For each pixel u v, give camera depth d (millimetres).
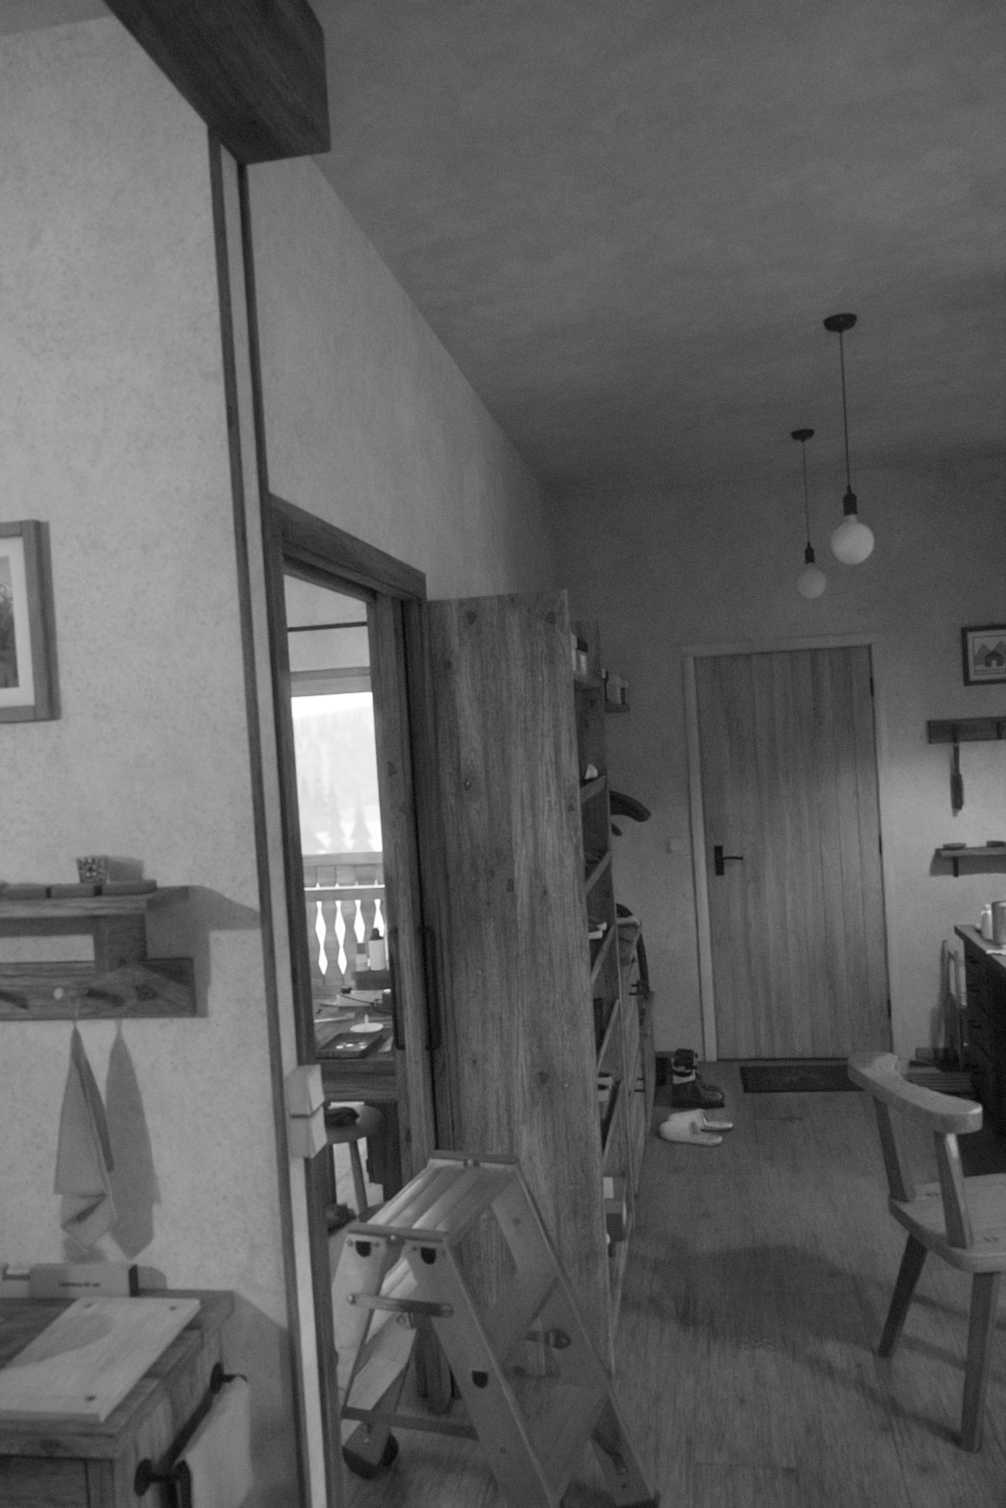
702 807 5771
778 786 5713
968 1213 2705
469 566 3649
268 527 1916
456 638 3038
